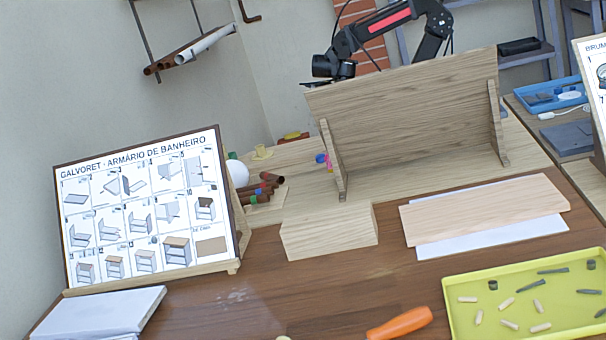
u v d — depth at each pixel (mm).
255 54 3603
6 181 1253
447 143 1433
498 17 3353
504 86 3509
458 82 1279
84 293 1265
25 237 1277
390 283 1002
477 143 1436
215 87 2871
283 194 1520
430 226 1113
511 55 3234
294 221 1187
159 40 2296
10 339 1153
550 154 1311
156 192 1266
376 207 1303
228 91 3072
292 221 1190
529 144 1385
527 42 3339
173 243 1242
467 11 3361
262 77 3656
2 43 1330
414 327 844
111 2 1945
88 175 1312
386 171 1484
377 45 3381
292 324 969
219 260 1213
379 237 1168
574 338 741
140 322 1057
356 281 1039
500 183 1197
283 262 1184
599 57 1091
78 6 1720
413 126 1382
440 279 969
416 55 1440
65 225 1311
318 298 1022
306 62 3589
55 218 1403
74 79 1621
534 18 3329
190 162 1256
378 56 3407
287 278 1119
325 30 3499
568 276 866
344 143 1421
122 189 1287
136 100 1986
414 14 1394
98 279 1274
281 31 3530
